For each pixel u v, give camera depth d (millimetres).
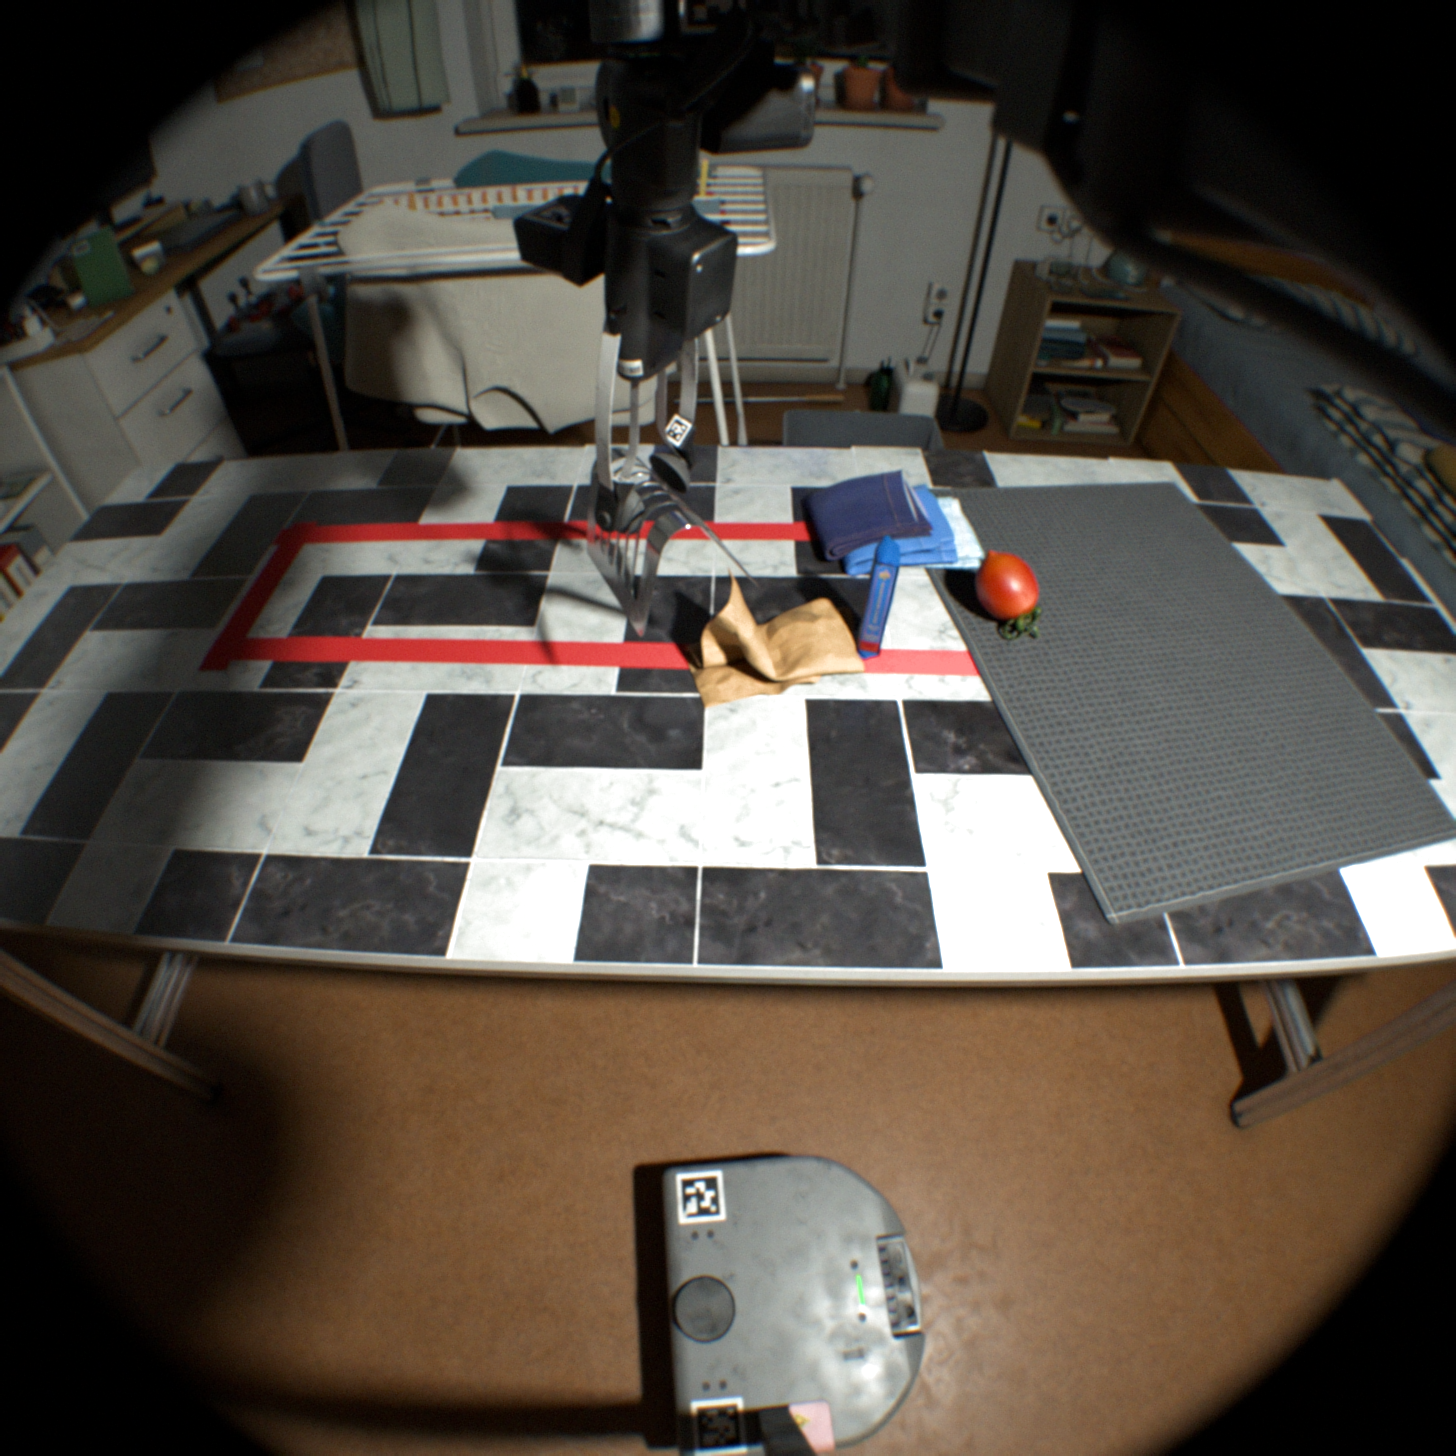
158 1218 989
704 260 358
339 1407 848
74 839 573
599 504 529
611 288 384
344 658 708
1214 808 585
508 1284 966
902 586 771
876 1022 1209
